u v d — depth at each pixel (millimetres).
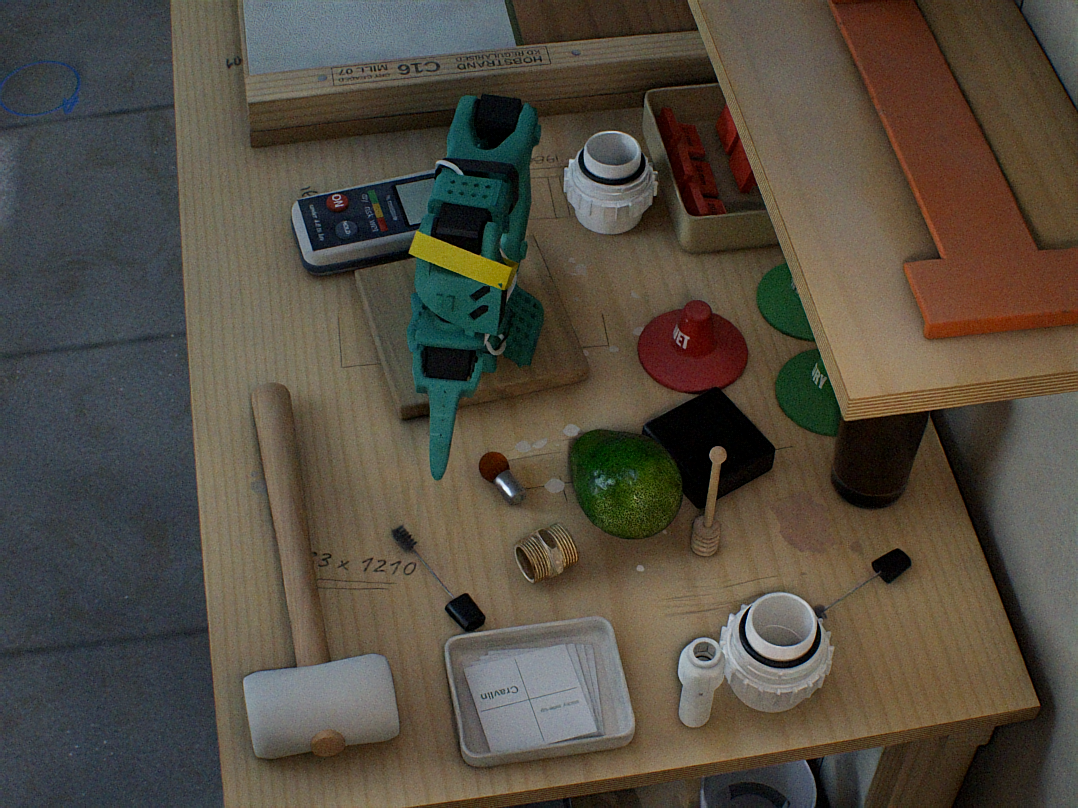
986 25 1197
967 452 1432
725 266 1564
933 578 1362
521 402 1461
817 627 1259
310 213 1547
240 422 1439
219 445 1424
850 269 1043
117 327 2578
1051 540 1280
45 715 2167
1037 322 1013
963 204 1065
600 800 1939
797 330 1512
